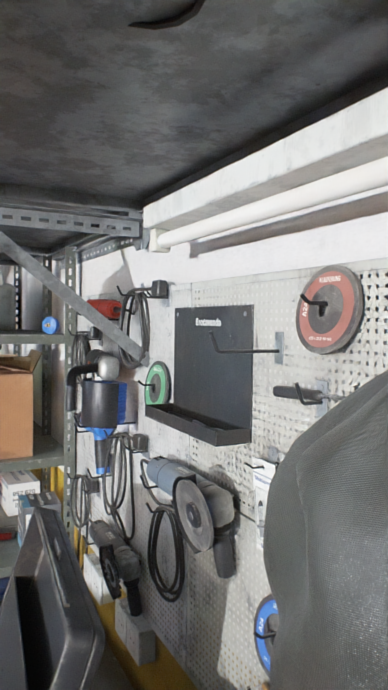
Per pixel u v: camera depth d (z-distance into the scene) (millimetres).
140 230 1284
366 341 678
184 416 1051
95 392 1257
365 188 539
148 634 1272
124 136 832
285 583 359
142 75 624
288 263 820
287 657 320
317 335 702
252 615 882
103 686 1337
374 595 275
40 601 1021
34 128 803
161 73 619
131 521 1382
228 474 949
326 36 534
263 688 830
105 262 1620
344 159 562
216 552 910
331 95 672
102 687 1333
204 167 993
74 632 671
